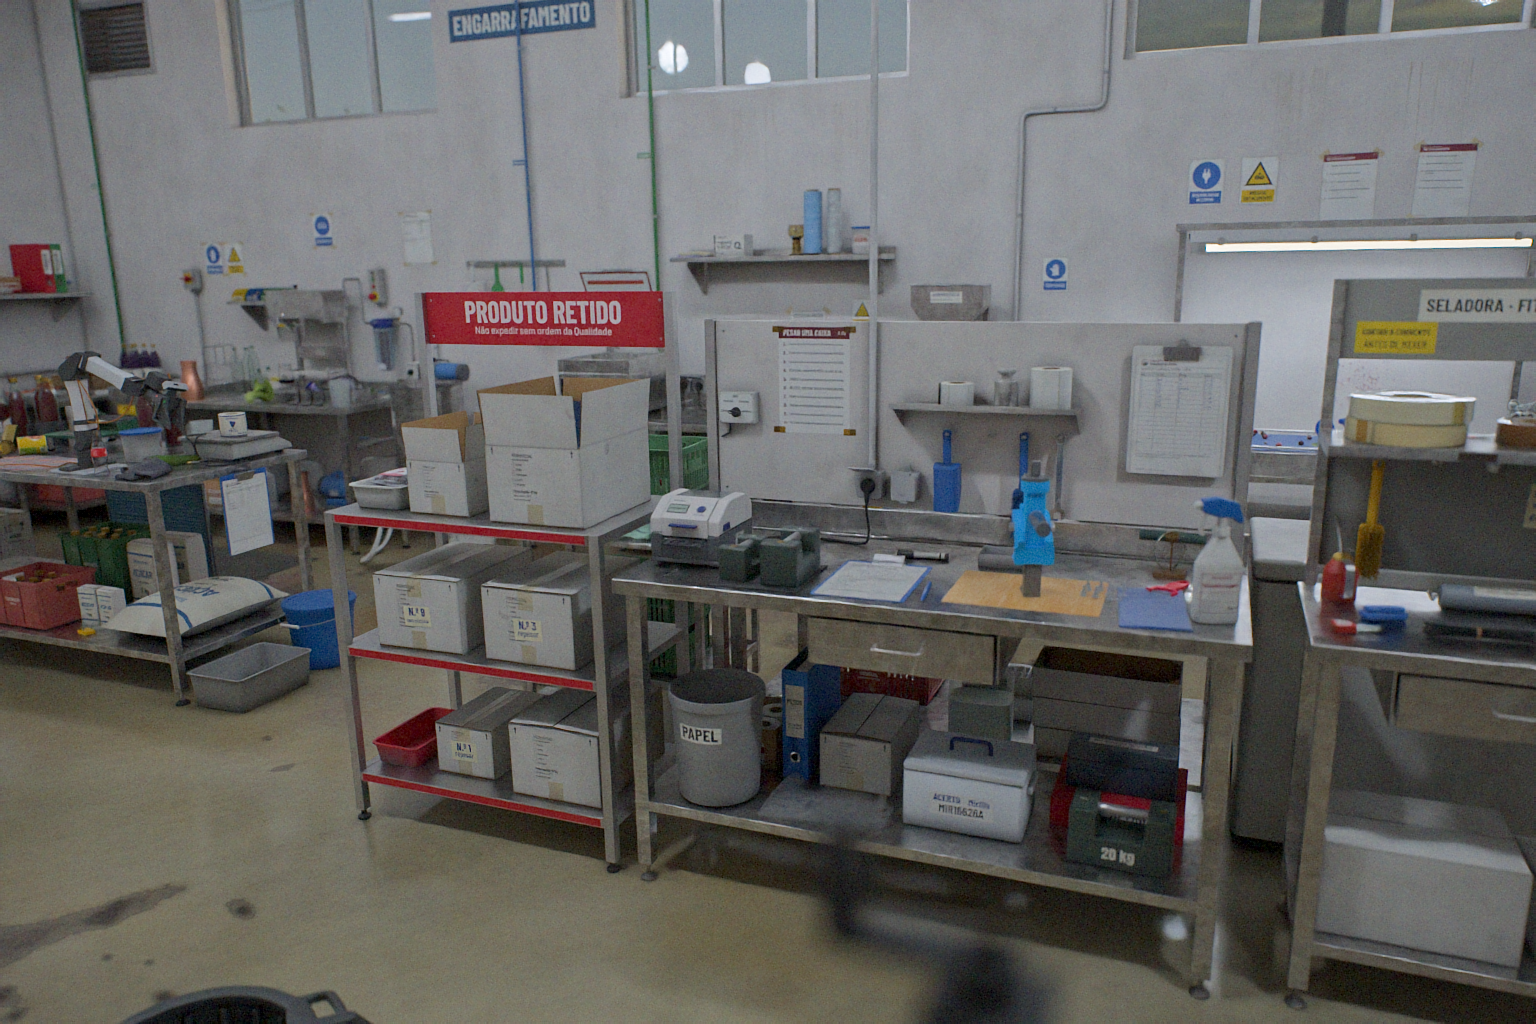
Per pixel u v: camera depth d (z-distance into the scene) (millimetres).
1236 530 2761
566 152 6151
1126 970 2602
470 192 6436
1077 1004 2487
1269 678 2987
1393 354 2494
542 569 3198
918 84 5373
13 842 3267
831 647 2632
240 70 6987
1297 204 4888
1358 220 4349
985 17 5194
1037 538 2556
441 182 6494
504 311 3356
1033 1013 444
